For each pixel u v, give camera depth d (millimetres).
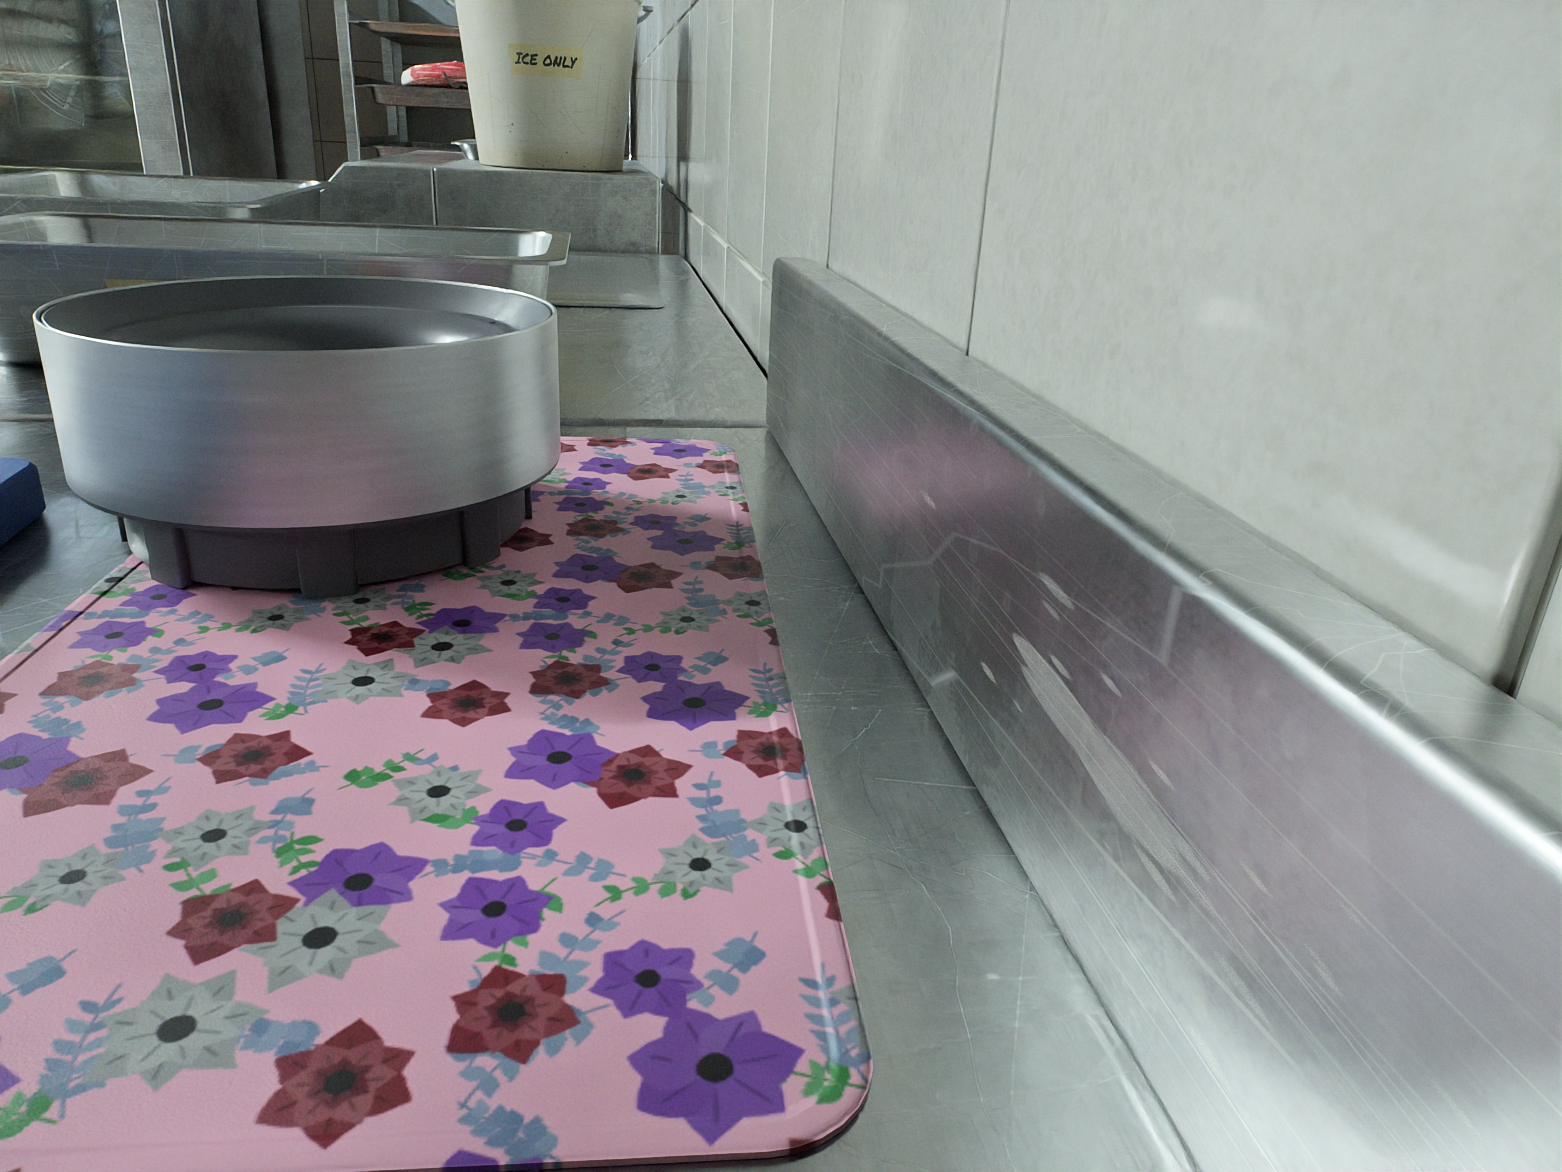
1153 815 162
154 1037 166
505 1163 149
